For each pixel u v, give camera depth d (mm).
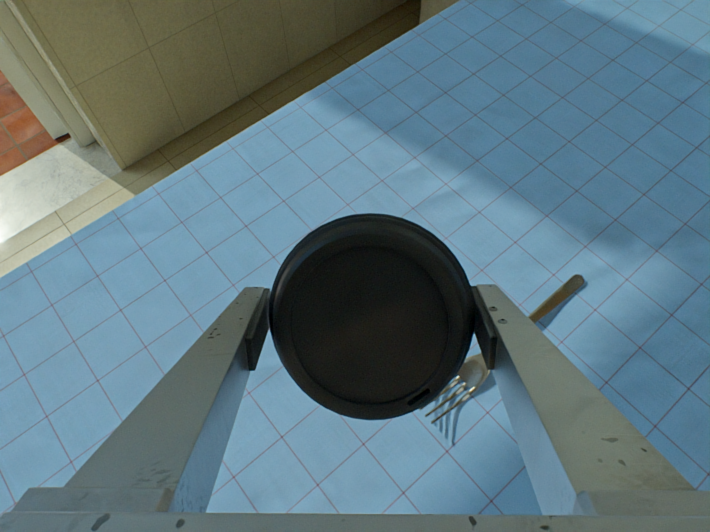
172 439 105
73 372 426
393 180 513
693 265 458
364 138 540
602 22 619
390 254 151
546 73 579
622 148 525
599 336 429
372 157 528
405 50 604
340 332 155
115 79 1276
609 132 535
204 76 1451
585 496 86
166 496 89
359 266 152
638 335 428
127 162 1473
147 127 1438
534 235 478
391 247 149
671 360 417
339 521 66
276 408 407
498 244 474
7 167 1496
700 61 582
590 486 91
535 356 130
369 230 150
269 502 375
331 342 155
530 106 556
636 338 427
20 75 1347
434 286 150
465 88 572
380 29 1745
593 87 567
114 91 1297
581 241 473
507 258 467
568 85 570
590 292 448
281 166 525
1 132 1563
